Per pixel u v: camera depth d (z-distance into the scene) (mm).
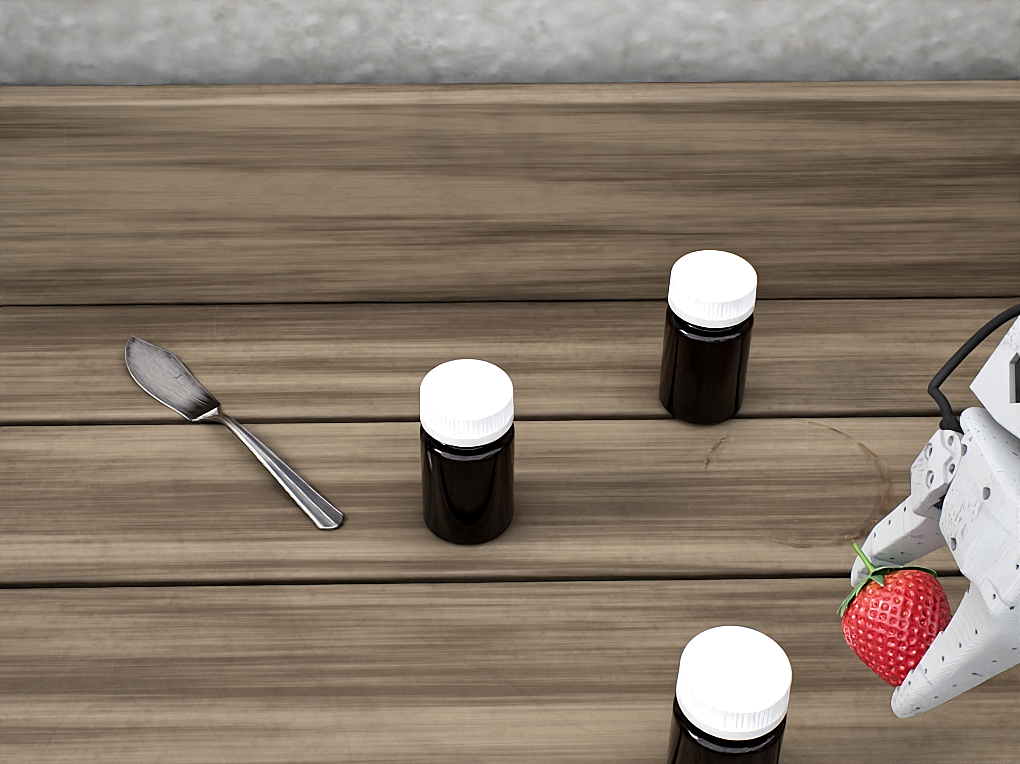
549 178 849
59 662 710
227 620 729
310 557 759
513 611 734
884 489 796
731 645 617
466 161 841
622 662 713
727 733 601
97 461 806
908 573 556
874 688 703
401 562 757
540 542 767
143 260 877
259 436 821
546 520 778
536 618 731
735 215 868
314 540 767
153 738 680
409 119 824
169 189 848
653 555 761
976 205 867
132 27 817
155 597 739
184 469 802
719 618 732
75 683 701
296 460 808
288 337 879
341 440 819
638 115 826
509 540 768
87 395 842
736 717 595
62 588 743
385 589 743
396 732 683
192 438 819
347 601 738
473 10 816
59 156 833
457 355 869
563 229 871
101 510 781
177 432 822
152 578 749
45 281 885
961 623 513
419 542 766
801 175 852
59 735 681
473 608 735
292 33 822
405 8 814
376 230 868
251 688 700
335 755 674
